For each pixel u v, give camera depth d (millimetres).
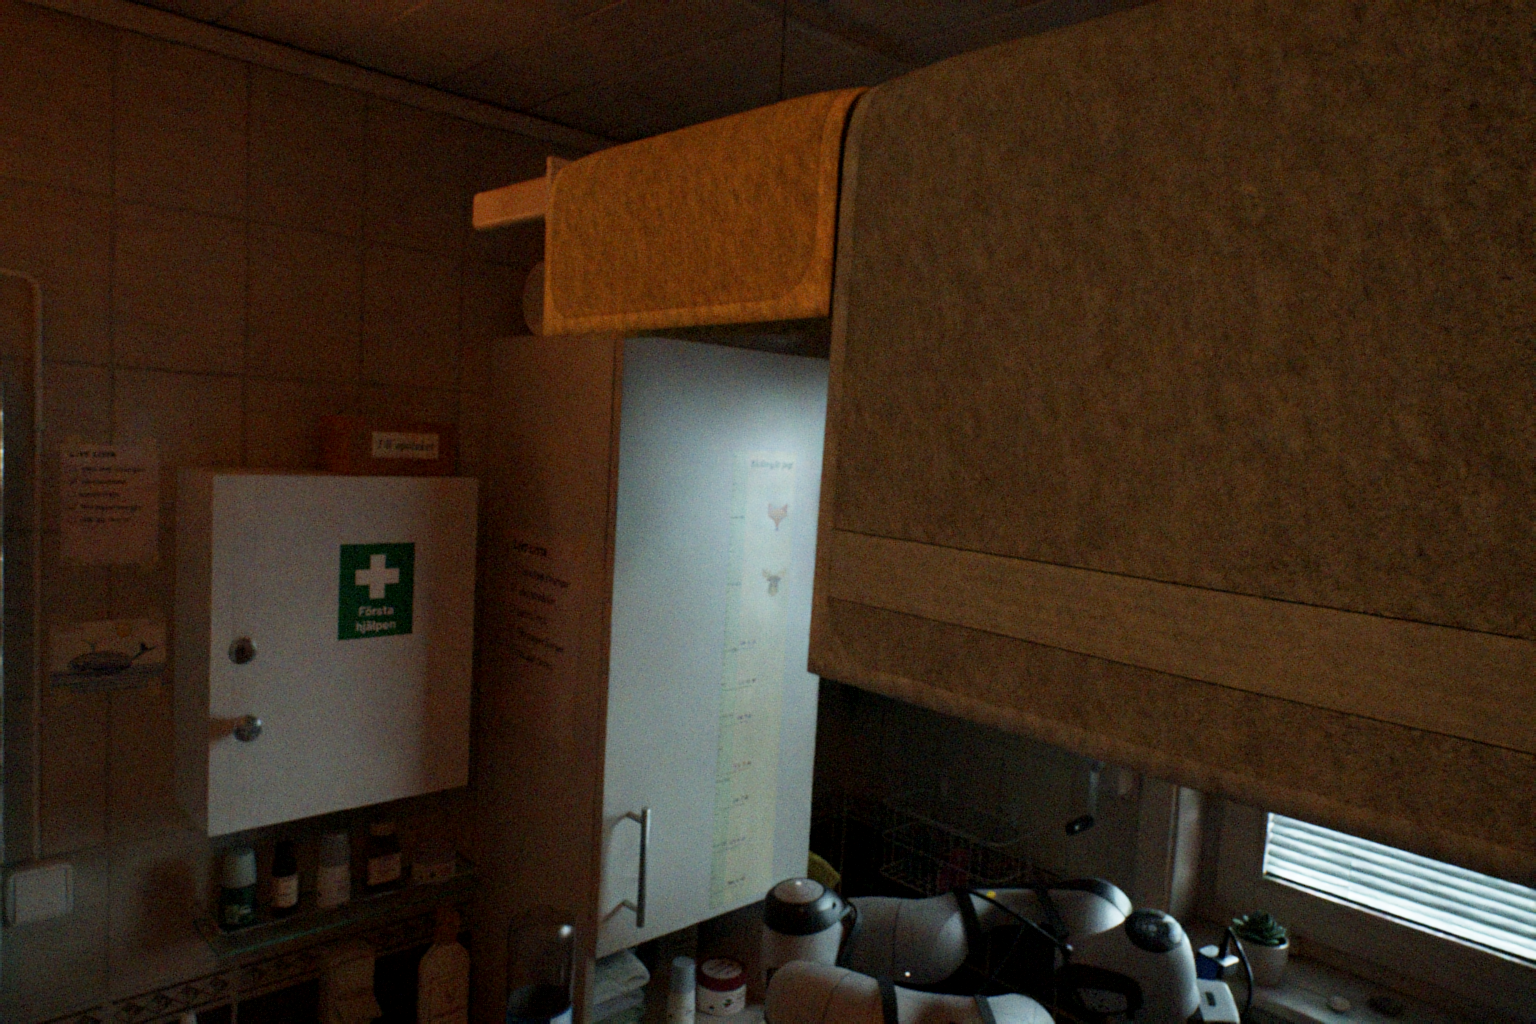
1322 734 385
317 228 1435
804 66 1349
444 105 1528
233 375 1381
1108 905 1442
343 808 1376
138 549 1323
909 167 521
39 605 1251
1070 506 460
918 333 520
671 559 1471
